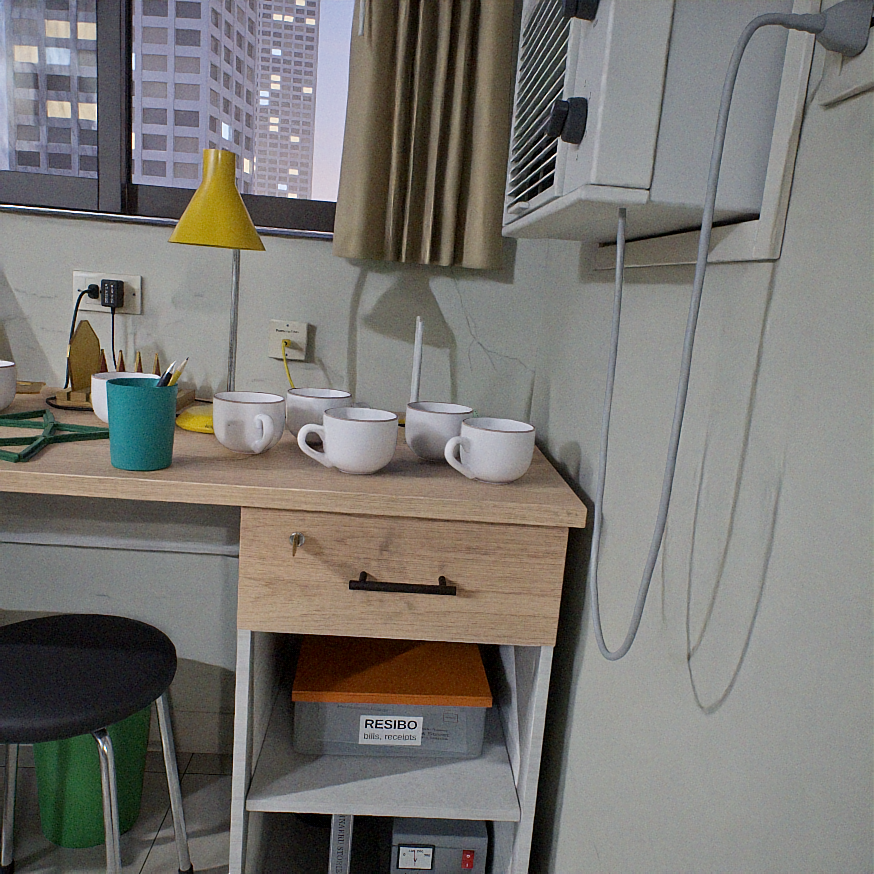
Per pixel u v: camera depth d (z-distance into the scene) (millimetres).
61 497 1436
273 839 1366
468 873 1243
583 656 1008
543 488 996
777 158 555
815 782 469
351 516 940
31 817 1397
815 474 491
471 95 1360
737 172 581
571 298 1227
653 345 818
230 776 1549
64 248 1420
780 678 517
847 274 472
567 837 1027
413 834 1228
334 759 1133
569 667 1077
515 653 1185
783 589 521
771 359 559
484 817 1054
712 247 660
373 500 907
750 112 573
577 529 1086
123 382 953
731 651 590
